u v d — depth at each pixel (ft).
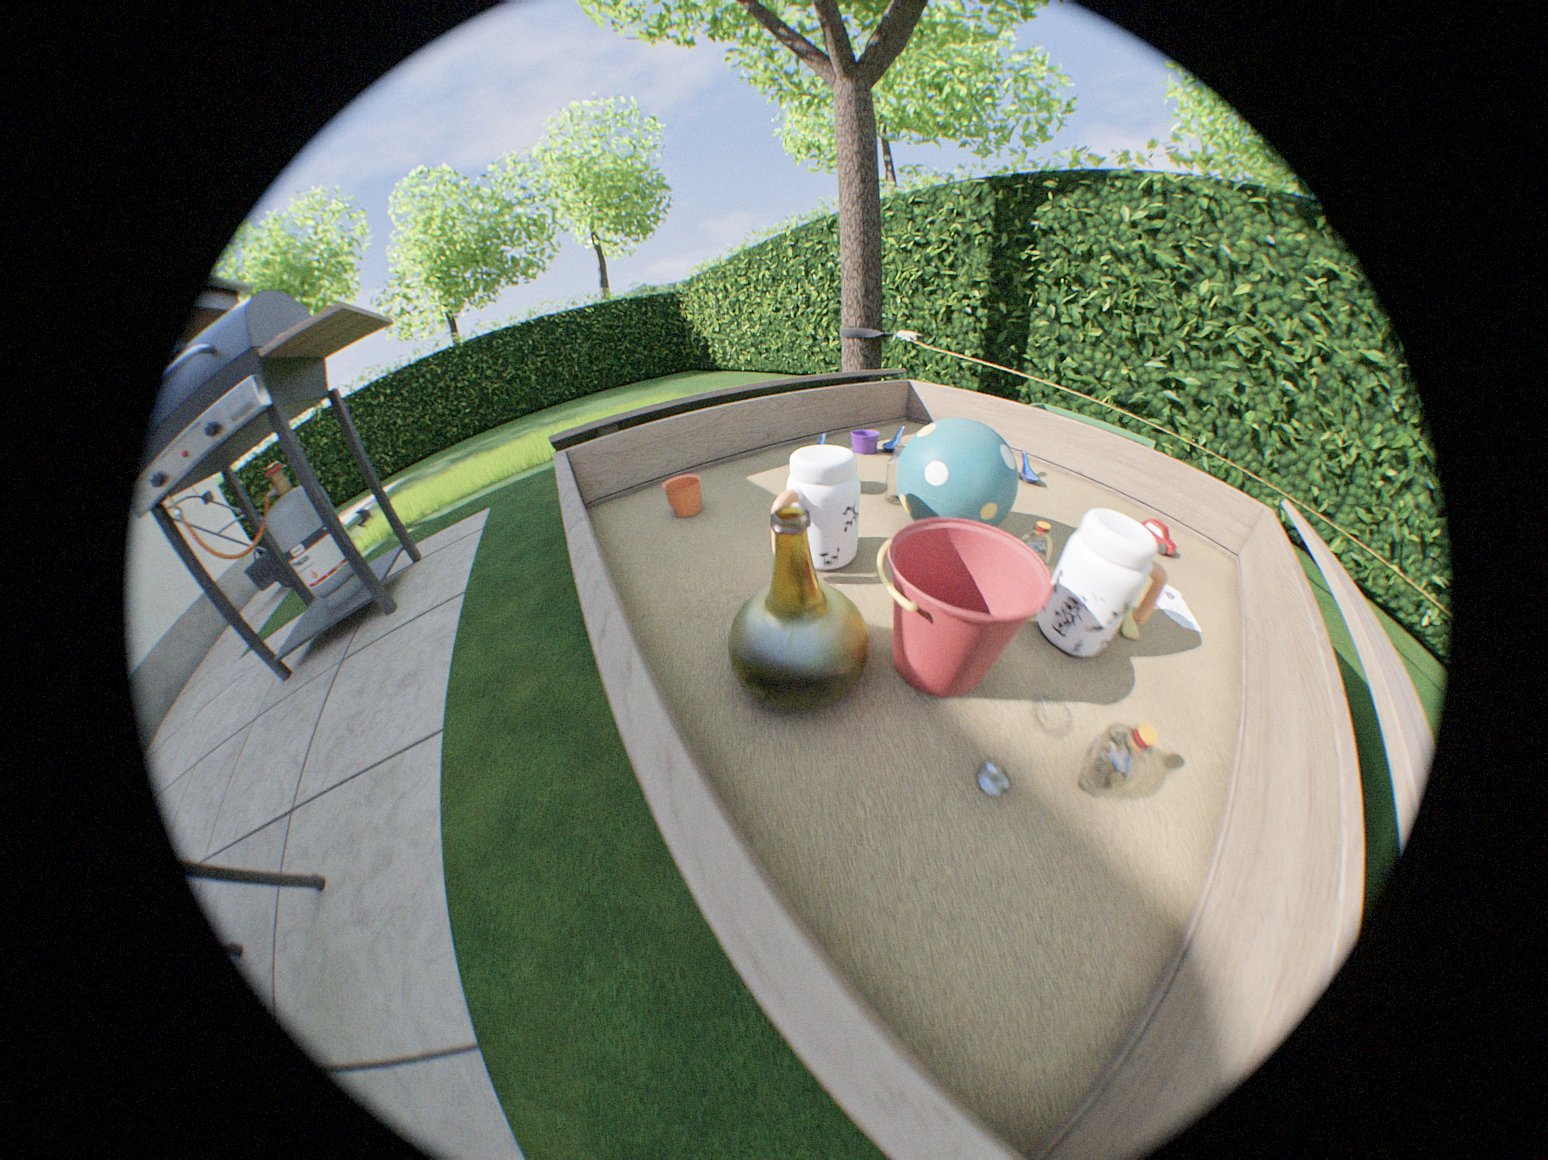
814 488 1.444
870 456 2.945
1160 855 0.588
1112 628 1.058
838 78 2.326
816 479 1.420
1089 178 2.355
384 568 2.622
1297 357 1.391
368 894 0.727
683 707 1.187
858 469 2.737
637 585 1.725
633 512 2.409
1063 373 4.834
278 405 0.977
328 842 0.826
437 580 2.797
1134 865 0.599
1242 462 2.827
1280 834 0.308
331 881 0.684
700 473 2.852
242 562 3.443
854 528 1.618
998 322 5.323
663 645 1.412
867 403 3.551
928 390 3.553
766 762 1.013
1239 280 1.604
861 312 5.276
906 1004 0.495
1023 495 2.329
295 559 1.659
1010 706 1.077
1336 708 0.303
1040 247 3.801
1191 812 0.640
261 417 0.914
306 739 1.272
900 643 1.117
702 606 1.574
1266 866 0.293
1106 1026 0.316
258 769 0.940
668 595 1.651
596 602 0.843
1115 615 1.011
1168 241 2.057
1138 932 0.463
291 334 0.800
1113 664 1.136
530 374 13.607
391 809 1.088
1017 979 0.481
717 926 0.341
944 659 0.976
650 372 17.192
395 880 0.829
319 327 0.998
